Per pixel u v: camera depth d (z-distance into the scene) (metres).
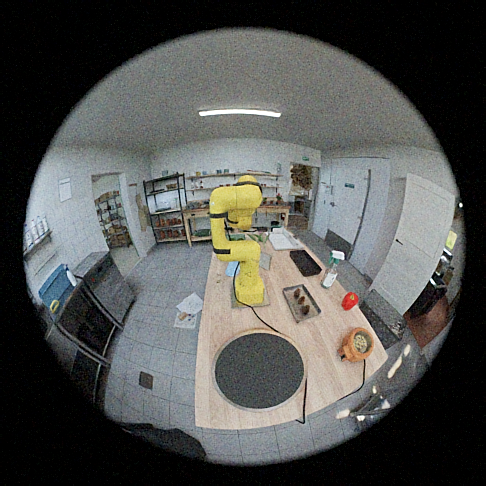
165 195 2.797
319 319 0.445
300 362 0.259
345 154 1.735
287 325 0.445
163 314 1.290
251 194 0.372
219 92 0.644
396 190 0.852
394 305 0.866
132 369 0.513
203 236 2.991
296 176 5.740
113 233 2.636
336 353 0.284
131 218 1.982
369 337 0.248
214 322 0.466
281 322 0.462
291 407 0.142
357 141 1.166
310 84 0.362
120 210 2.692
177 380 0.609
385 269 1.125
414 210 0.536
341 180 2.073
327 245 2.912
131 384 0.343
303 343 0.362
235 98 0.793
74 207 0.527
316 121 1.097
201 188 2.697
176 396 0.445
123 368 0.461
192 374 0.707
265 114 1.132
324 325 0.413
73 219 0.543
